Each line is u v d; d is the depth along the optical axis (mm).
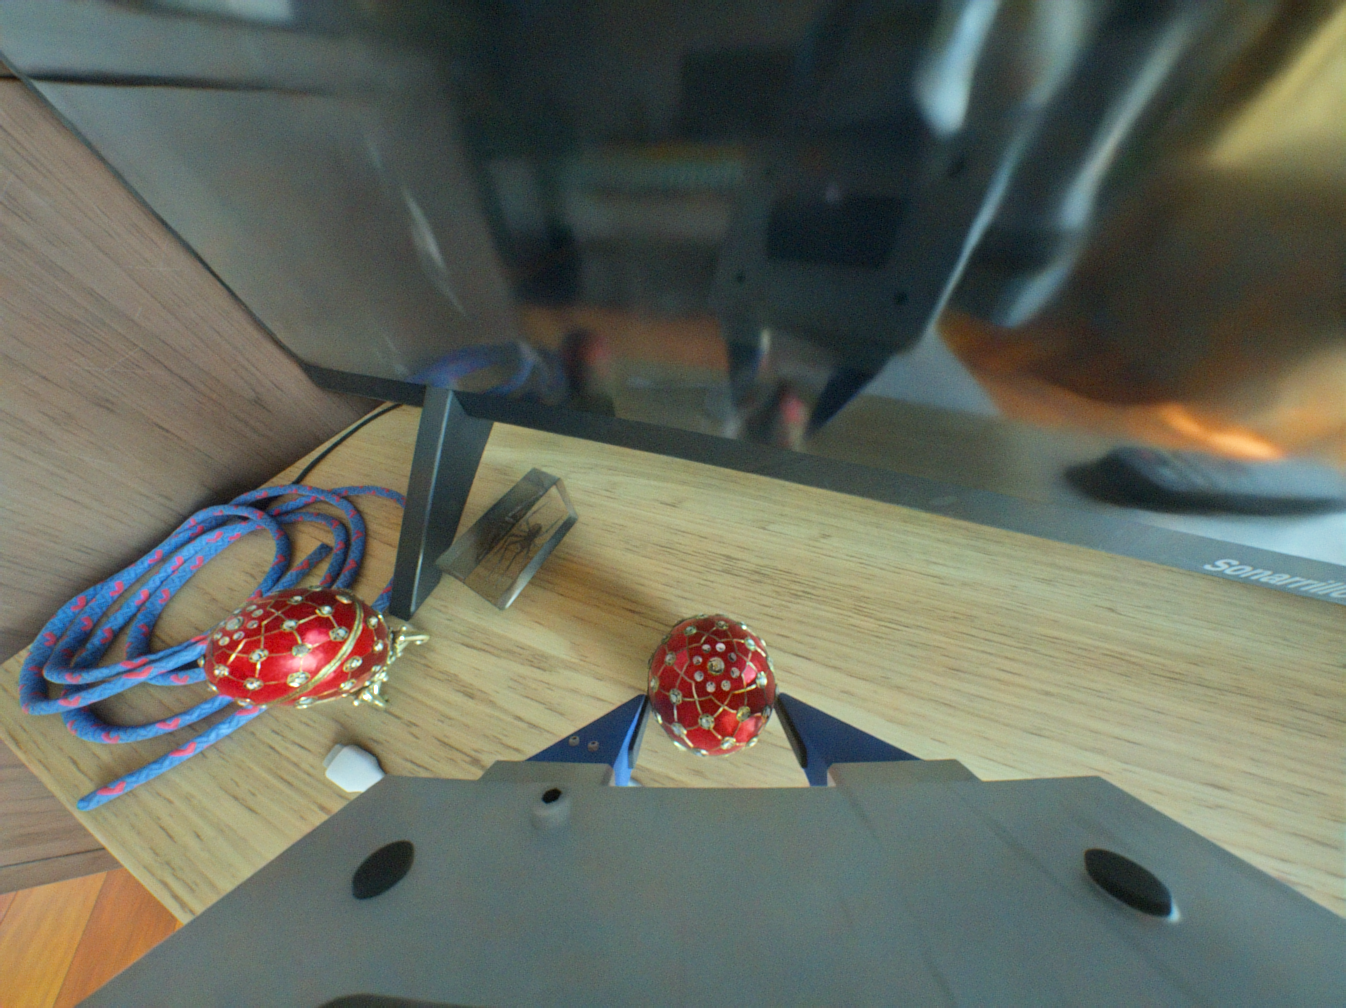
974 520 117
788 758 123
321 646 105
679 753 125
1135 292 59
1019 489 101
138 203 170
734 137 61
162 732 124
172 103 85
